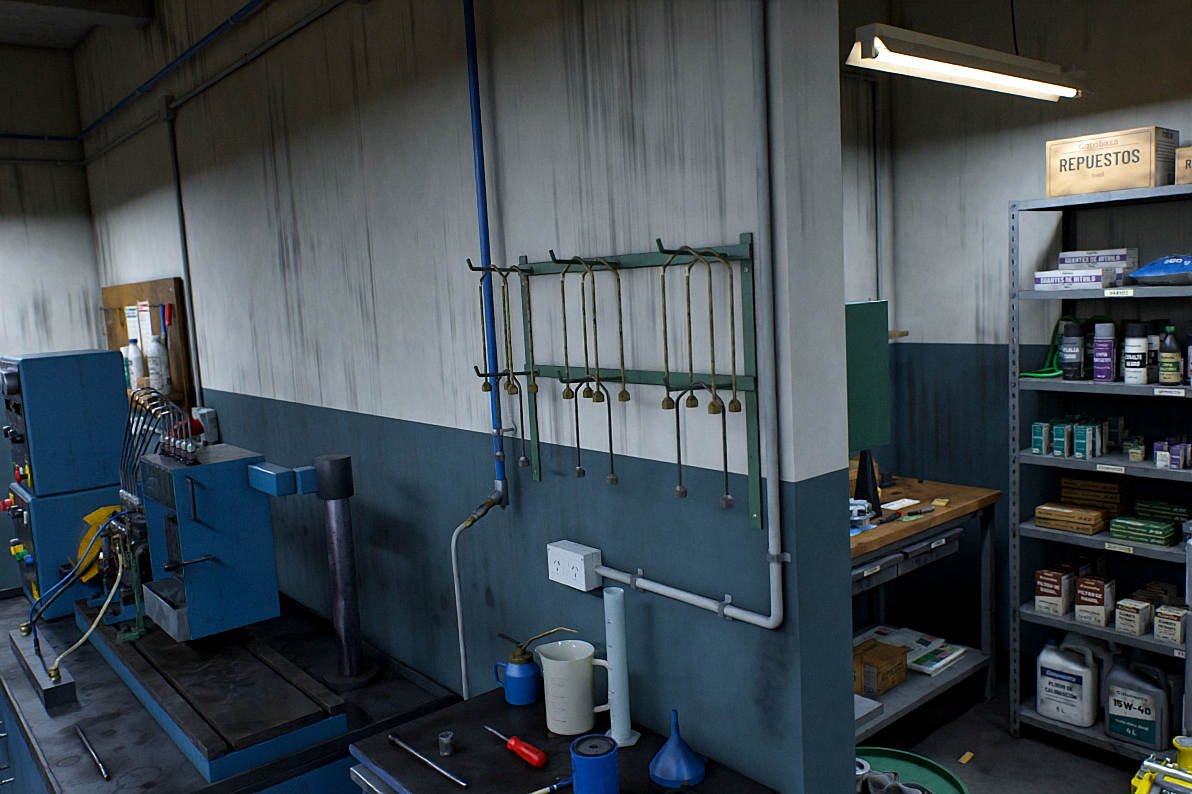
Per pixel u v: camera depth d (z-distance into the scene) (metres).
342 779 2.002
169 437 2.470
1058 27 3.508
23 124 4.850
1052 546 3.757
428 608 2.554
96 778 1.935
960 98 3.834
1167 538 3.054
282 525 3.357
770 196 1.480
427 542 2.513
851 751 1.657
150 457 2.472
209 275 3.659
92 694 2.361
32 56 4.859
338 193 2.684
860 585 3.131
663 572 1.784
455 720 1.931
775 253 1.486
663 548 1.776
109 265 4.899
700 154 1.585
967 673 3.633
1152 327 3.081
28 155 4.872
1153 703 3.132
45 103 4.908
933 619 4.218
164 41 3.750
